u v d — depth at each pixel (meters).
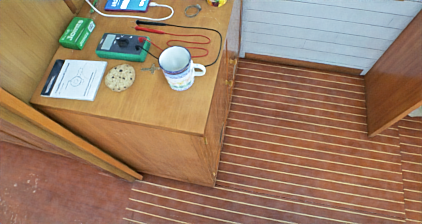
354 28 1.284
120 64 0.664
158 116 0.591
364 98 1.544
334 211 1.287
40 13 0.625
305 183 1.360
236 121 1.544
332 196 1.320
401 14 1.136
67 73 0.657
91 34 0.720
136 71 0.650
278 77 1.652
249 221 1.302
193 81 0.615
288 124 1.511
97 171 1.474
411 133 1.426
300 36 1.431
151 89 0.623
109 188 1.427
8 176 1.499
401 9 1.113
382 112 1.313
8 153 1.566
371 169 1.360
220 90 0.949
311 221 1.277
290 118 1.526
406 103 1.109
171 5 0.743
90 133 0.810
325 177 1.364
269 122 1.525
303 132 1.483
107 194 1.413
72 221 1.361
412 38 1.125
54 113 0.681
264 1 1.263
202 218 1.326
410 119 1.463
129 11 0.740
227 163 1.440
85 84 0.637
